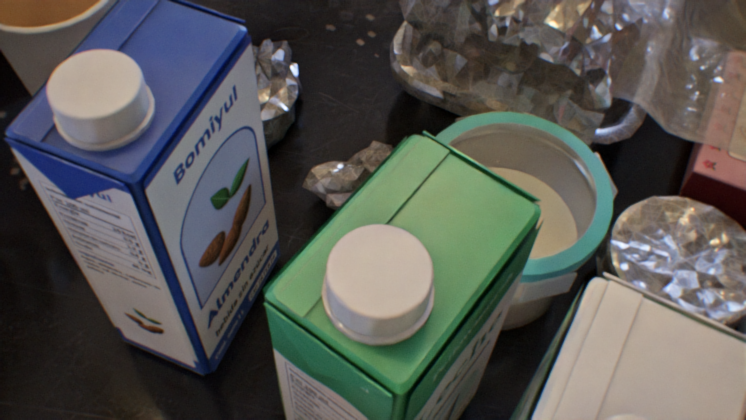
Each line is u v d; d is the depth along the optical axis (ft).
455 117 1.832
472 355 1.080
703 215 1.514
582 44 1.436
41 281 1.567
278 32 1.968
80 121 0.925
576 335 0.845
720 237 1.490
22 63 1.510
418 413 0.935
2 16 1.576
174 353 1.423
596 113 1.574
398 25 1.994
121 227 1.053
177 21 1.088
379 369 0.817
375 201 0.928
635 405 0.803
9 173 1.709
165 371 1.471
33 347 1.490
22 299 1.544
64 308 1.536
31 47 1.454
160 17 1.091
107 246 1.131
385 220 0.913
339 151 1.768
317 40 1.956
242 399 1.446
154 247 1.070
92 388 1.449
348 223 0.910
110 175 0.949
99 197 1.004
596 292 0.874
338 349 0.833
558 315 1.559
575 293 1.587
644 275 1.439
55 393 1.442
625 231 1.482
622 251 1.458
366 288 0.805
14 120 0.987
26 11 1.637
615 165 1.768
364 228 0.845
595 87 1.493
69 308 1.537
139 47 1.059
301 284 0.864
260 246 1.464
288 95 1.661
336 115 1.825
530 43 1.477
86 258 1.208
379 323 0.799
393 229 0.845
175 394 1.448
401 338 0.830
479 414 1.443
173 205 1.051
